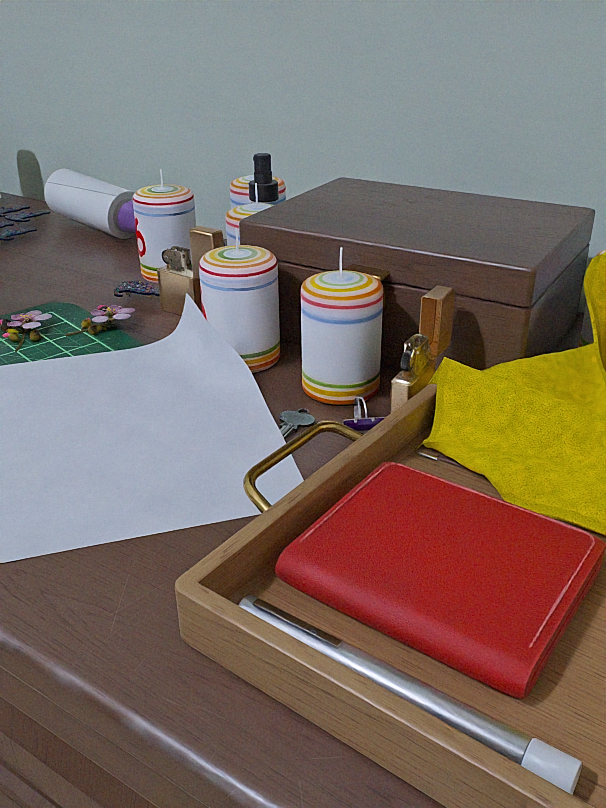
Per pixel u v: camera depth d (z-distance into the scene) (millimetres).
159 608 331
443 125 644
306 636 292
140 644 313
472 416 423
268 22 695
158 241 652
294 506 346
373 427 402
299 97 708
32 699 367
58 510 391
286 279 539
